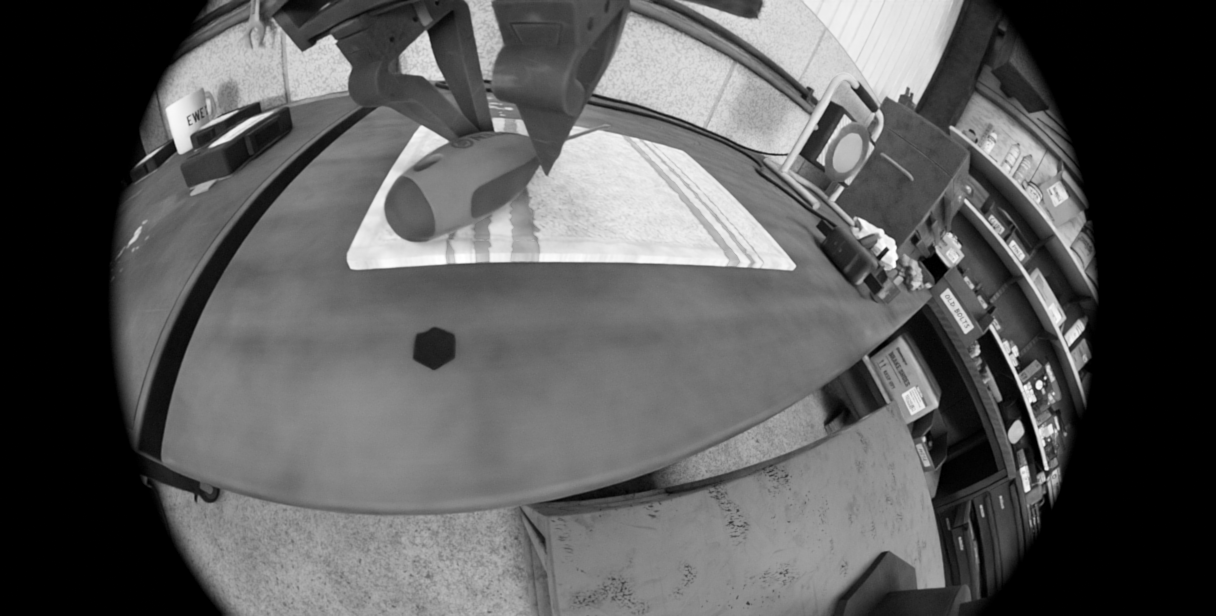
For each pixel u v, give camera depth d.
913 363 0.753
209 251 0.054
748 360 0.103
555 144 0.087
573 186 0.144
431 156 0.072
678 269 0.128
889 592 0.068
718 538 0.116
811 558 0.108
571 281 0.104
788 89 0.481
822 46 0.391
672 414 0.079
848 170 0.394
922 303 0.389
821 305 0.157
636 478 0.865
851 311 0.172
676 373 0.090
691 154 0.296
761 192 0.293
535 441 0.064
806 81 0.479
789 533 0.121
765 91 0.501
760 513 0.130
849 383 1.453
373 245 0.081
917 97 0.661
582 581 0.090
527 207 0.119
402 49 0.052
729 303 0.124
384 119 0.170
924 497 0.146
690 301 0.116
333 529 0.418
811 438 1.148
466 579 0.497
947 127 0.574
